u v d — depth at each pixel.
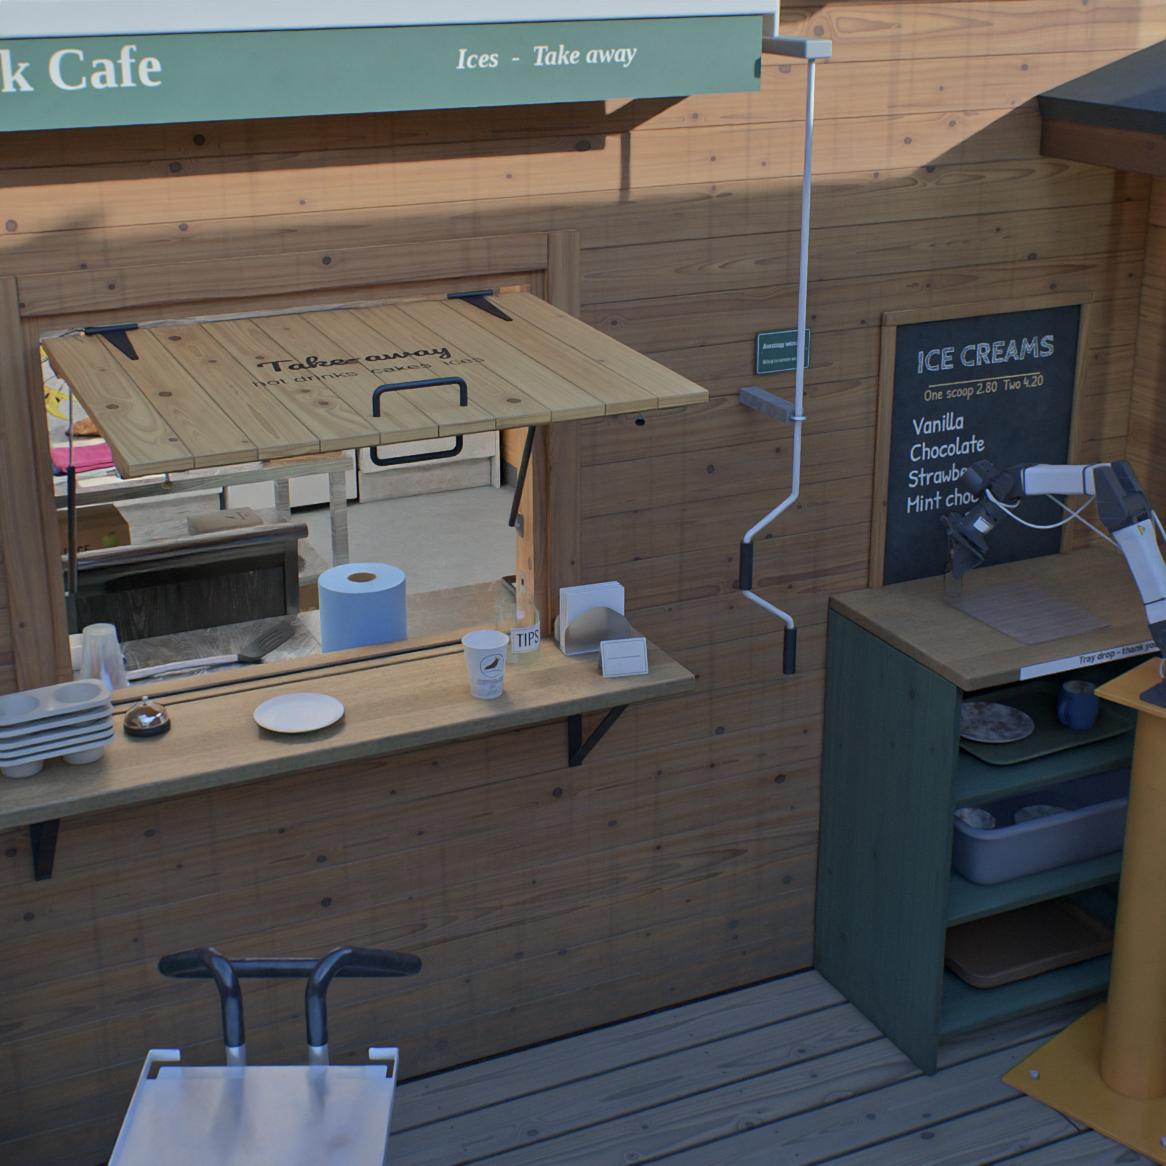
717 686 3.888
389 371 2.897
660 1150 3.613
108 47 2.817
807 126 3.349
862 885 3.977
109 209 3.056
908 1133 3.673
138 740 3.210
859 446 3.864
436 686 3.426
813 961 4.238
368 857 3.641
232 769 3.111
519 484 3.542
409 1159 3.591
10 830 3.301
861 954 4.022
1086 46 3.814
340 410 2.696
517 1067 3.876
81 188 3.027
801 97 3.559
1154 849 3.565
